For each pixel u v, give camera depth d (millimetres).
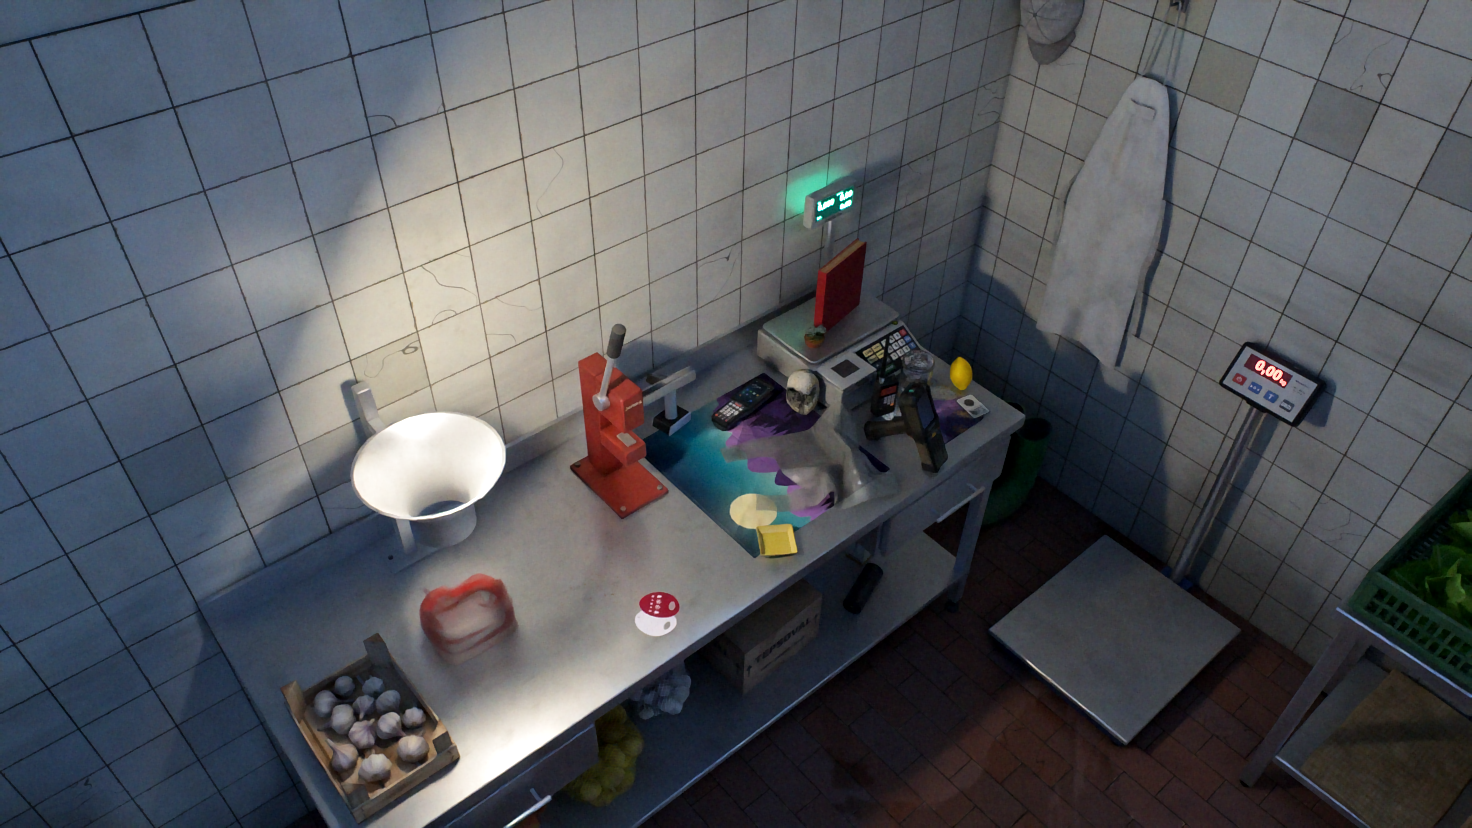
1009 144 3284
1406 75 2354
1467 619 2319
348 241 2012
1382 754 2815
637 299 2628
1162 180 2884
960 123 3138
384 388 2258
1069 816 2903
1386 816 2690
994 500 3644
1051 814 2907
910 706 3143
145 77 1628
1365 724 2881
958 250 3531
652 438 2728
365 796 1946
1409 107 2378
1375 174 2496
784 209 2816
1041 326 3443
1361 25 2380
